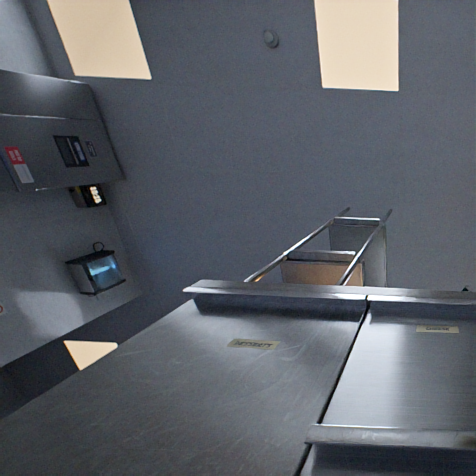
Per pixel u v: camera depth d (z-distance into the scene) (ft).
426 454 1.300
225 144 7.352
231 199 7.901
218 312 2.260
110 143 7.380
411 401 1.563
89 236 7.618
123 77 6.805
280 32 6.425
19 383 10.686
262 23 6.366
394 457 1.282
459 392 1.634
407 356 1.890
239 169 7.587
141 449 1.267
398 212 7.977
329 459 1.262
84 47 6.593
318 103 6.961
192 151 7.429
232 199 7.901
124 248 8.493
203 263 8.667
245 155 7.448
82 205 7.293
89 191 7.366
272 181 7.696
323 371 1.737
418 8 6.227
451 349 1.973
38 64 6.507
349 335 2.066
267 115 7.079
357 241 5.500
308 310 2.342
